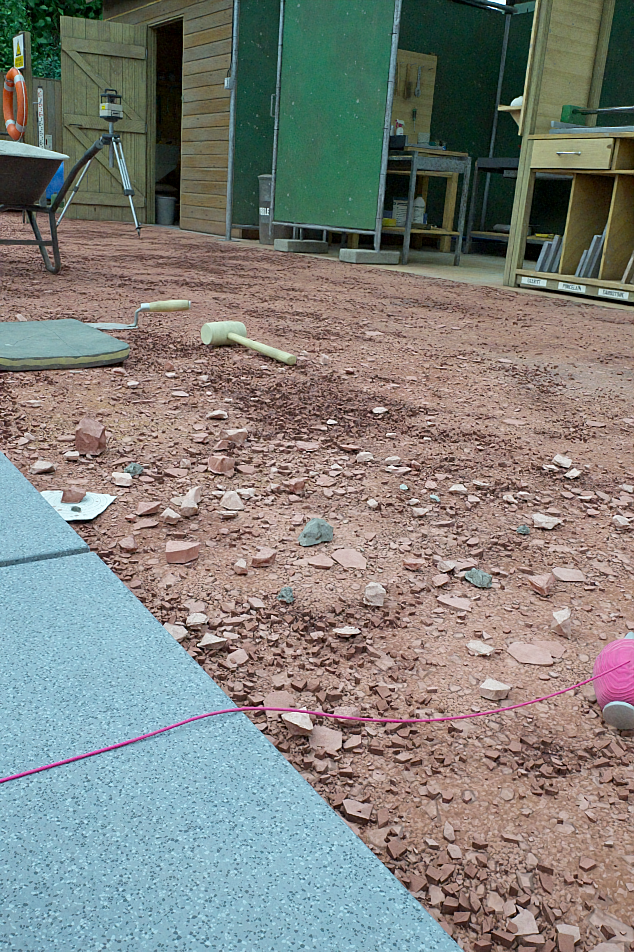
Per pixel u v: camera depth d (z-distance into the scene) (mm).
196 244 6557
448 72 8074
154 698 503
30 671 522
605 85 7450
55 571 658
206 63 7912
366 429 1579
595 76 4711
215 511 1117
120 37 8822
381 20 5388
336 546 1033
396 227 6176
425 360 2300
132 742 461
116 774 436
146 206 9464
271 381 1902
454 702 722
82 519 1039
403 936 352
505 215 8588
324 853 393
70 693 502
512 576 985
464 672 769
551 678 768
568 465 1417
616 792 624
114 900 359
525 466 1421
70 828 398
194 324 2649
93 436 1301
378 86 5494
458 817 587
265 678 744
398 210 6344
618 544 1101
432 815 586
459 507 1190
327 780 613
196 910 357
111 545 987
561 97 4656
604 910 516
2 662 530
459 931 498
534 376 2187
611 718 691
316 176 6011
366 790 609
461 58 8107
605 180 4505
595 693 718
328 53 5738
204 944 341
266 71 7080
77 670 527
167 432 1464
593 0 4574
